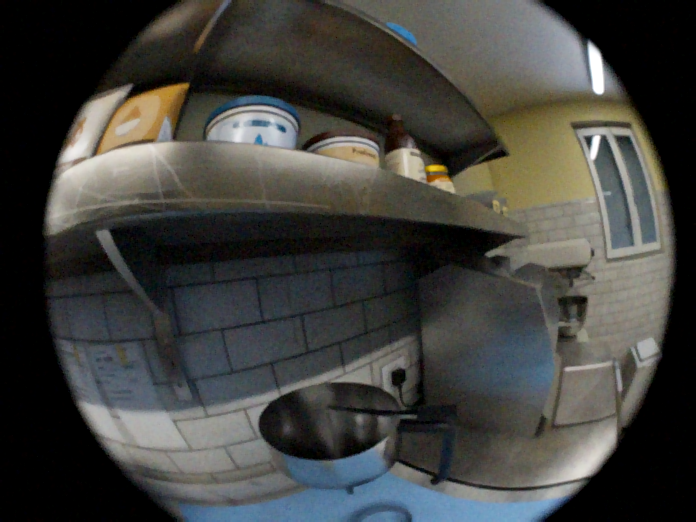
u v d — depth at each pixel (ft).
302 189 0.389
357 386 0.970
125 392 0.499
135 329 0.679
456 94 1.443
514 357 1.203
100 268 0.501
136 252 0.414
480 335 1.409
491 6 0.789
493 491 0.581
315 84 1.289
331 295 1.504
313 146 0.960
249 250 1.090
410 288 2.053
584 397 0.925
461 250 2.253
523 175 4.009
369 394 0.941
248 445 0.956
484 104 3.753
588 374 1.193
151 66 0.378
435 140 2.325
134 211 0.196
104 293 0.551
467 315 1.487
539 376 1.037
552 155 3.319
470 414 1.422
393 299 1.891
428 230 1.629
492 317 1.343
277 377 1.188
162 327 0.768
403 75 1.255
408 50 0.911
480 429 1.330
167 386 0.739
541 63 1.670
